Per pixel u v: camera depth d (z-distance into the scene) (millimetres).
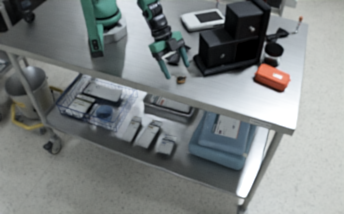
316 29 2802
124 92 1820
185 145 1555
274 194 1664
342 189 1661
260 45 1016
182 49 984
